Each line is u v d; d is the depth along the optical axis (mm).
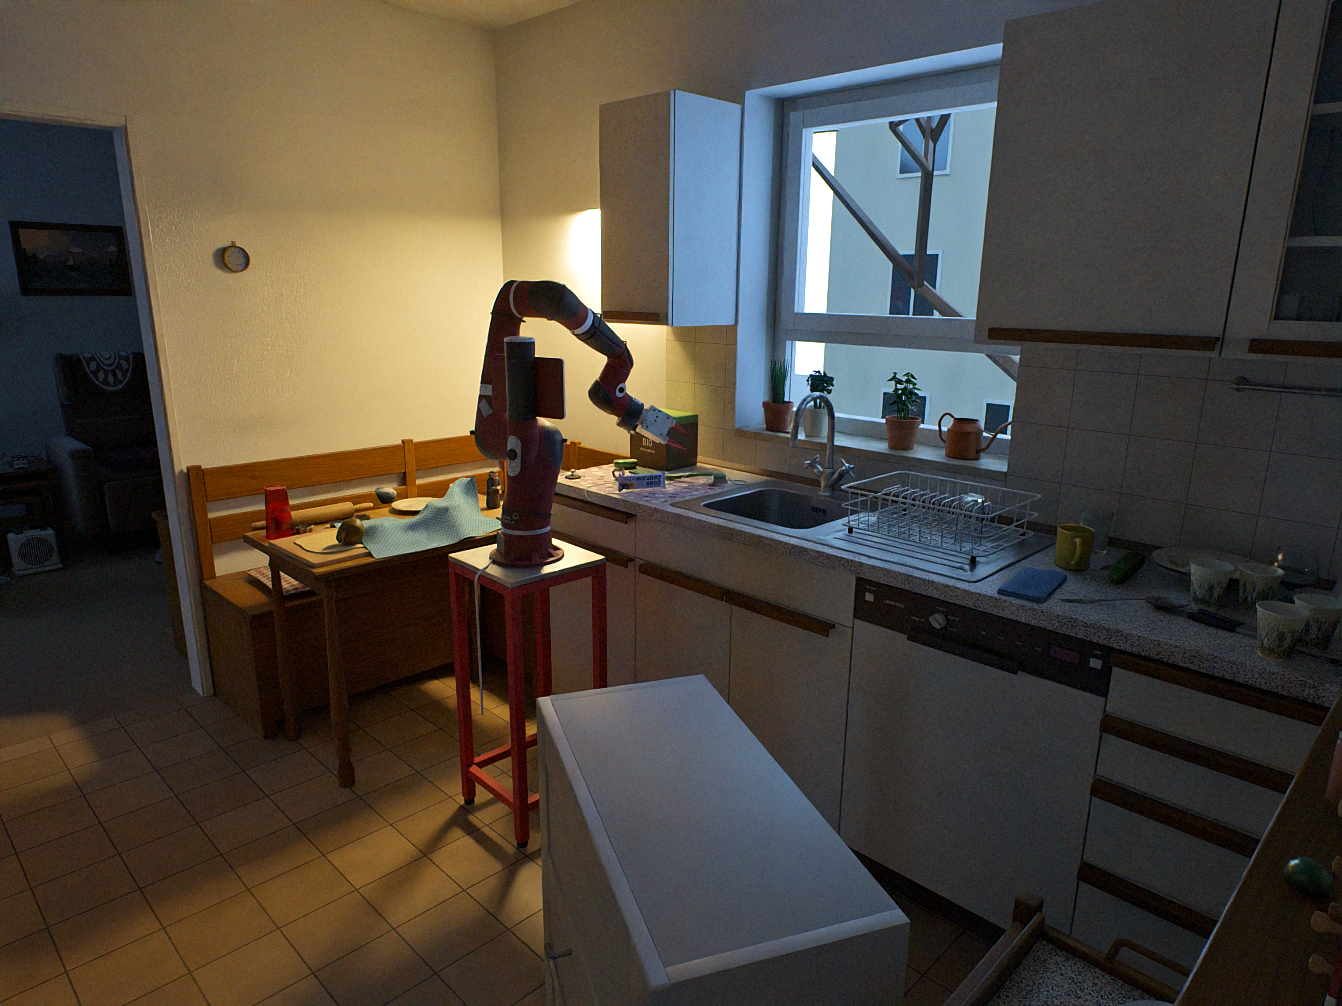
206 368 3087
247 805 2615
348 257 3375
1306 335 1603
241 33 2968
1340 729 869
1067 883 1859
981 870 2004
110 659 3606
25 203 5245
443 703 3265
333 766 2831
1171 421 2078
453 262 3700
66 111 2658
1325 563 1911
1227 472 2013
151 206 2875
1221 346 1708
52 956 2023
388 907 2196
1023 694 1855
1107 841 1781
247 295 3139
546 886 1729
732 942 1061
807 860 1214
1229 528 2031
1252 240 1635
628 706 1652
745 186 2870
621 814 1315
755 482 2891
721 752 1493
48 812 2568
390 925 2134
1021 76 1875
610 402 2733
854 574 2087
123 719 3116
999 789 1935
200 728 3060
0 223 5179
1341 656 1561
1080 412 2222
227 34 2939
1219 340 1700
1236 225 1649
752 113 2828
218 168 2995
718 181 2793
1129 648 1663
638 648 2750
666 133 2620
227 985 1946
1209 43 1629
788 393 3160
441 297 3690
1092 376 2186
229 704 3199
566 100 3390
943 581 1934
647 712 1630
